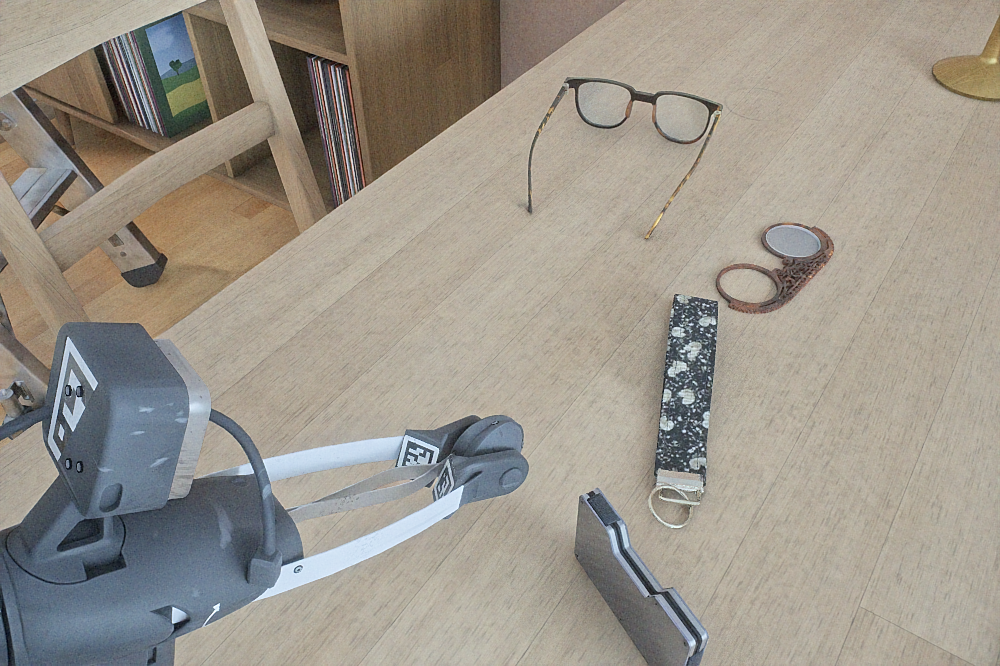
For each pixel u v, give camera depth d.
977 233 0.625
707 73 0.817
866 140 0.723
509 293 0.583
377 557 0.433
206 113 1.884
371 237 0.632
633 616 0.386
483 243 0.625
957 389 0.512
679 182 0.680
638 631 0.387
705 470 0.467
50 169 1.558
